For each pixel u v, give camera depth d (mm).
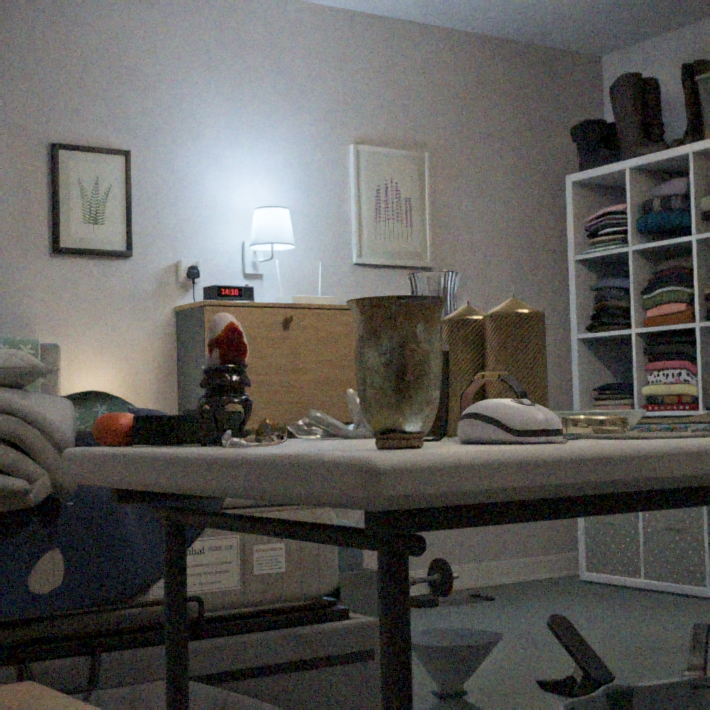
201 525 1252
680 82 5622
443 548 5360
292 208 5037
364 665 2665
